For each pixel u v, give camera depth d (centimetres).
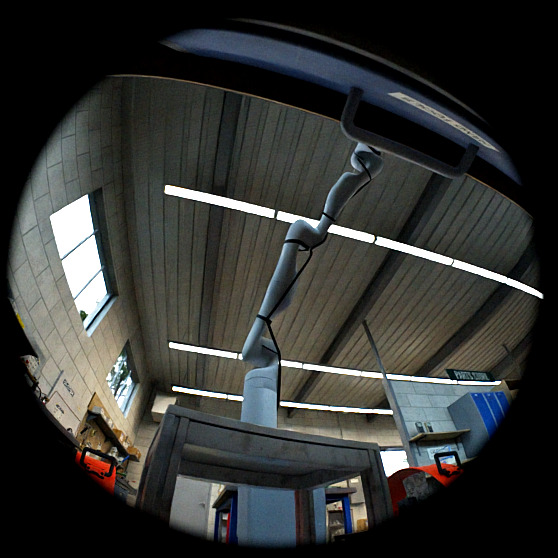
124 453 386.1
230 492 151.5
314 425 619.0
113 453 336.3
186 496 424.2
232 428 38.5
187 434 34.5
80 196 201.0
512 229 306.0
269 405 57.1
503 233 308.8
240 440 37.6
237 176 271.1
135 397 458.4
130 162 257.7
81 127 172.4
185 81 24.7
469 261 343.3
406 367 517.1
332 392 585.0
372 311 405.4
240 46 14.4
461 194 277.8
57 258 187.7
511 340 472.9
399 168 262.7
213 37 12.8
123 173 265.0
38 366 172.8
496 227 304.2
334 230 264.5
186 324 426.3
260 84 23.4
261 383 60.9
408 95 14.2
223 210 295.4
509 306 404.2
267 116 233.0
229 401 611.3
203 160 261.2
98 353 289.5
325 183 275.7
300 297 387.5
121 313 342.2
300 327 433.7
